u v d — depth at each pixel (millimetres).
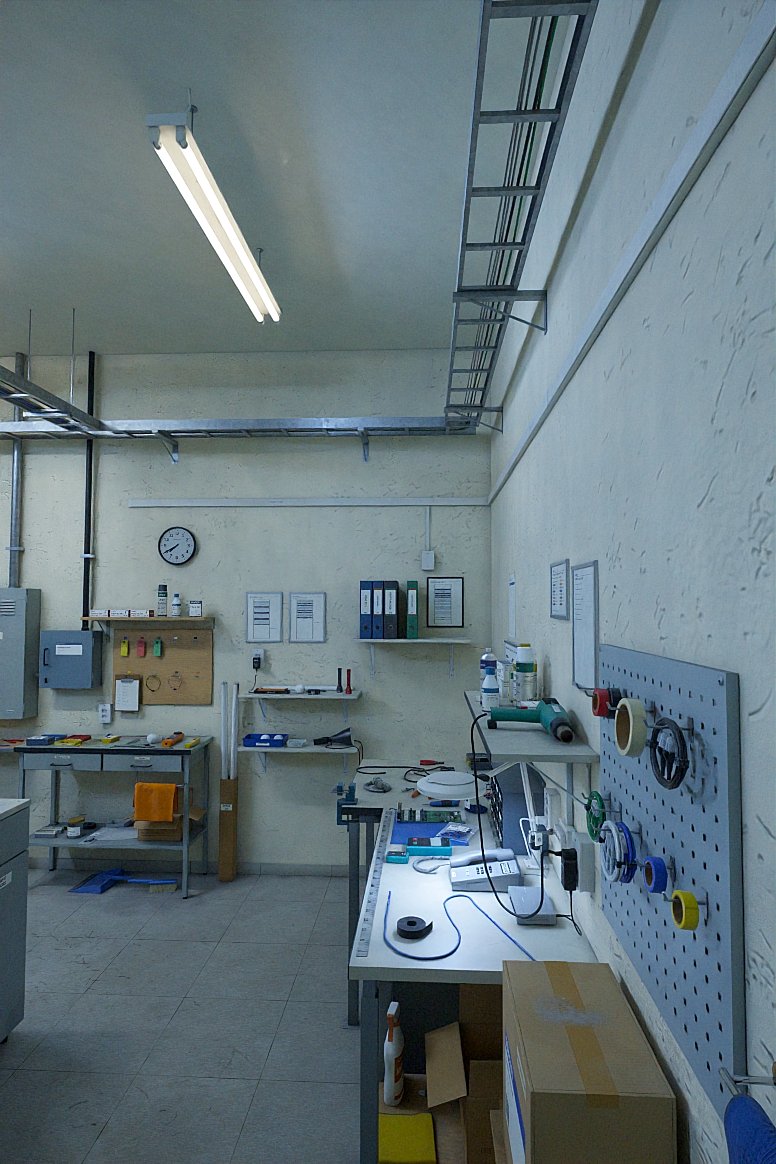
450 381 2985
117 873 3874
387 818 2429
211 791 4021
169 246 2907
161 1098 2176
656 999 1048
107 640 4092
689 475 959
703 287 910
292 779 3997
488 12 1124
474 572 3994
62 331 3820
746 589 787
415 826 2341
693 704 903
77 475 4155
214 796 4018
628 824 1195
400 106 2085
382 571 4025
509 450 3088
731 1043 789
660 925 1030
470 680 3967
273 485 4085
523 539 2631
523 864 2007
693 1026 902
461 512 4015
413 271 3119
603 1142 959
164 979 2864
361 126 2173
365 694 3997
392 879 1894
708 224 894
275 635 4036
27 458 4177
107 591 4111
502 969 1429
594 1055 1045
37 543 4149
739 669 804
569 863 1521
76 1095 2188
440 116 2127
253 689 4019
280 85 2002
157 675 4054
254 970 2937
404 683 3987
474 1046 1963
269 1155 1952
